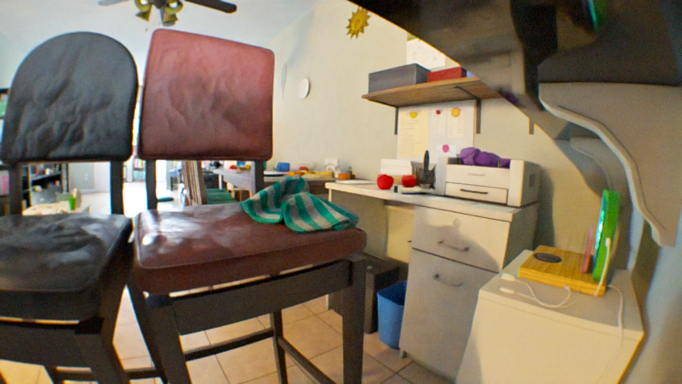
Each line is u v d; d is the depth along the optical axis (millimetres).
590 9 147
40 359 111
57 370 282
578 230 911
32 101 270
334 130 2171
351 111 2007
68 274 165
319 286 437
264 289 364
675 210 205
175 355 258
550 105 362
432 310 933
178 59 538
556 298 374
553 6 166
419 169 1525
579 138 808
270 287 371
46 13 1113
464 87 1092
